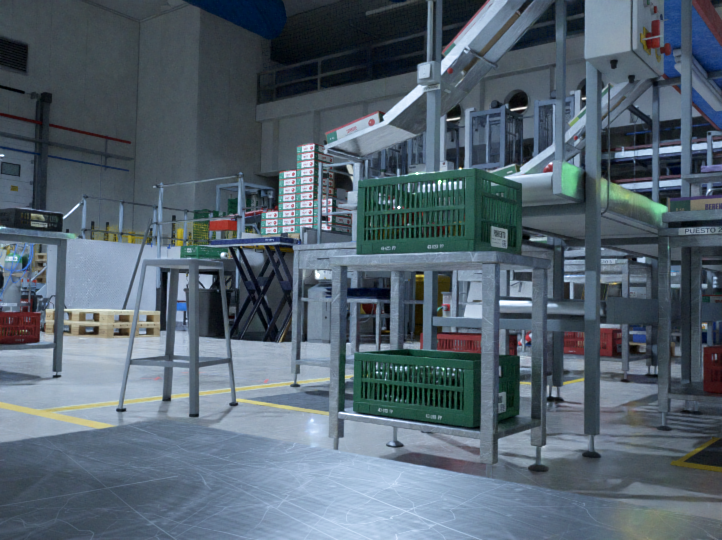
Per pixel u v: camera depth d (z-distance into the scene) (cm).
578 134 516.9
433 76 267.4
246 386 398.8
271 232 967.1
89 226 2196.2
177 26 2229.1
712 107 541.6
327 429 269.8
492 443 183.9
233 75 2271.3
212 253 1084.3
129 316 868.1
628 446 248.8
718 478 204.3
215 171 2207.8
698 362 327.5
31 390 363.6
